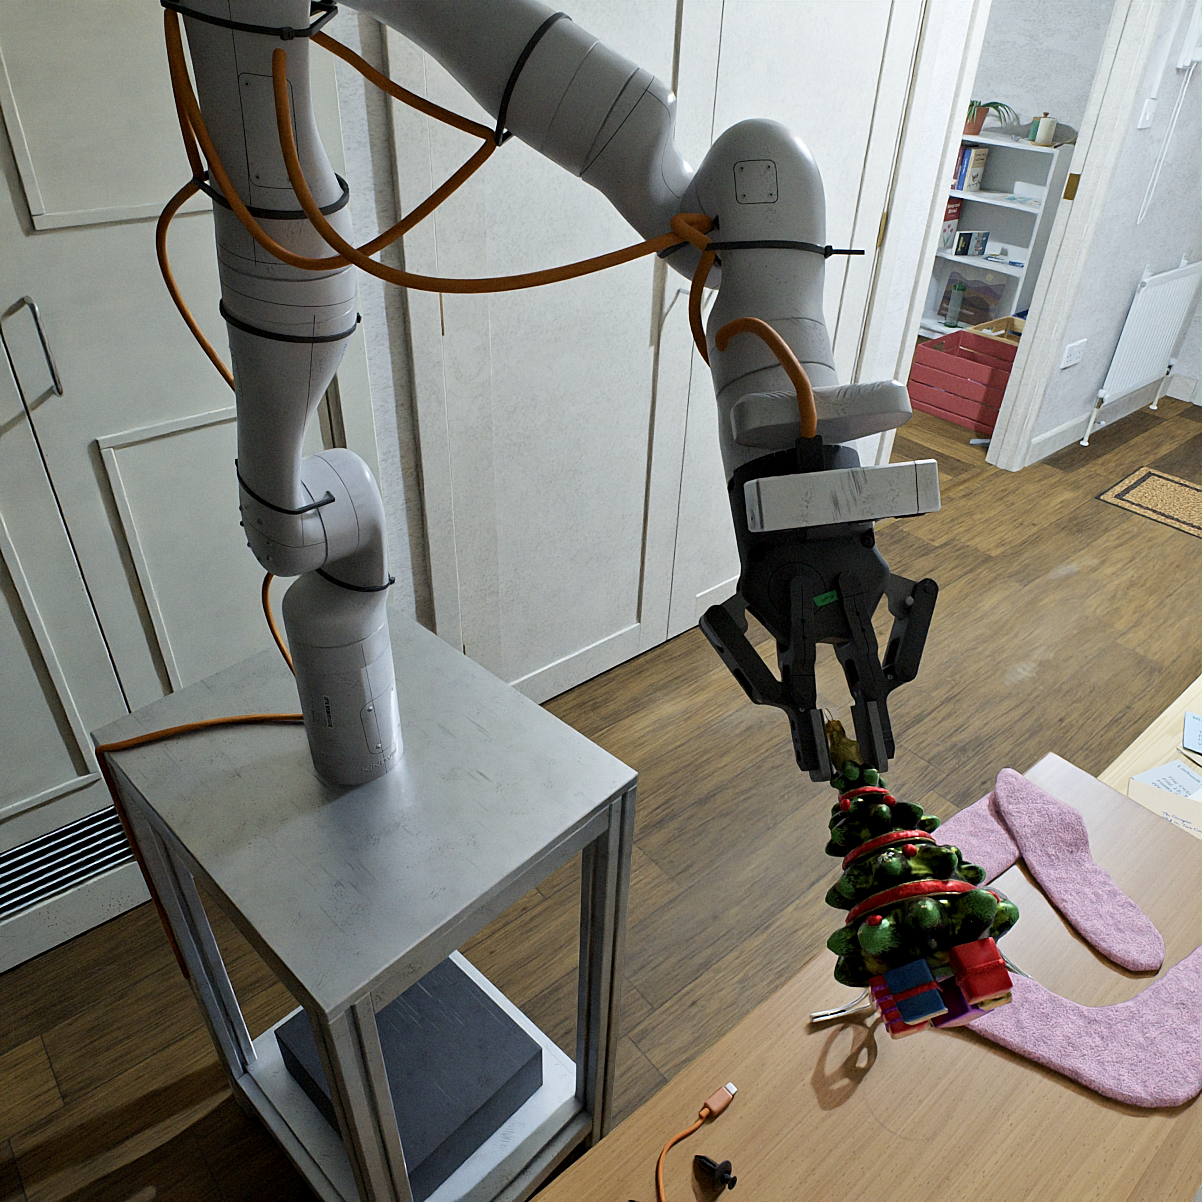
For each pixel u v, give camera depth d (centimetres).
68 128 107.8
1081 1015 70.0
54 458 123.9
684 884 178.2
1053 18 399.7
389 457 159.4
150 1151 133.5
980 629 254.1
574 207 162.0
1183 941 76.8
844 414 43.8
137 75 109.9
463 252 150.9
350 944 74.5
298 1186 130.4
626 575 220.2
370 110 130.0
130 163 113.8
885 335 244.0
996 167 440.4
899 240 225.7
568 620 213.7
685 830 189.7
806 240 50.2
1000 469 342.3
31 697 136.9
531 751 94.2
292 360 62.4
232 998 121.7
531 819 86.5
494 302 160.3
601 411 189.6
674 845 186.3
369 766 88.8
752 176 49.1
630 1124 63.0
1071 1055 67.2
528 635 206.9
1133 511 317.1
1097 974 73.9
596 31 148.7
